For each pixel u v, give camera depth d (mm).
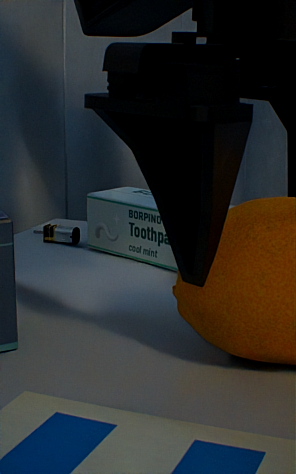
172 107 252
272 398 293
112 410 277
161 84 254
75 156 735
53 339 355
